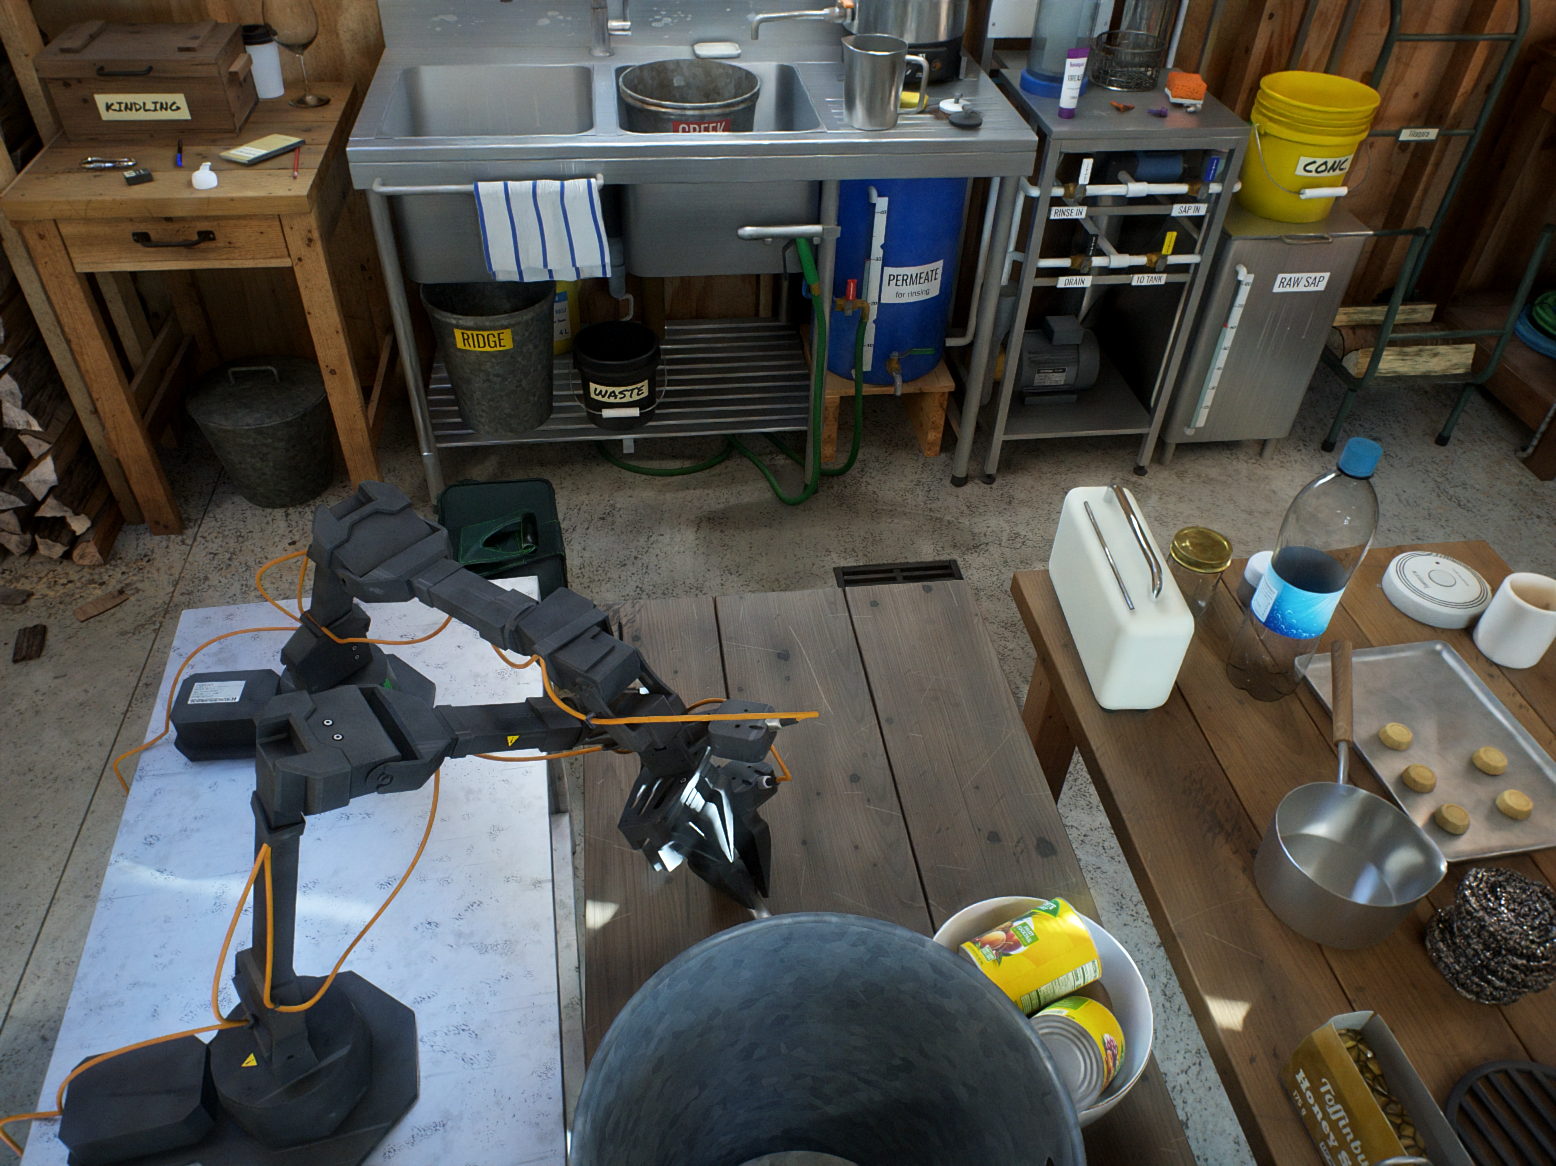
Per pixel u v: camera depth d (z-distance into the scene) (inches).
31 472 93.84
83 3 99.86
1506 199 122.37
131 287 106.13
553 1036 43.82
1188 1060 70.11
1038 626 55.96
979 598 101.78
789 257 96.15
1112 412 115.28
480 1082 42.39
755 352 118.05
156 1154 39.74
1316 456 120.75
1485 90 122.84
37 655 92.15
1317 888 41.22
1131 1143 38.44
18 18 88.74
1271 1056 39.69
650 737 36.20
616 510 109.59
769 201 92.64
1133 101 97.42
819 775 49.90
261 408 100.86
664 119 90.96
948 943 40.93
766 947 30.38
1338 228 102.74
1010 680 94.20
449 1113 41.50
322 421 105.09
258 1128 39.06
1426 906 44.52
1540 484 118.27
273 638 59.53
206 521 106.19
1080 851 81.56
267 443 101.60
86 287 89.10
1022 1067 28.36
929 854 46.97
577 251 88.81
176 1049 40.78
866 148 88.81
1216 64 117.00
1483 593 56.95
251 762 53.33
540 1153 40.55
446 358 100.45
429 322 124.23
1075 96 92.46
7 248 87.25
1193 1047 70.76
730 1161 36.43
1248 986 41.67
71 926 74.35
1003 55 105.96
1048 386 114.19
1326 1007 41.15
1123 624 47.88
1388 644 55.78
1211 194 101.50
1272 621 49.62
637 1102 29.81
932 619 57.74
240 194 84.29
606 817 47.81
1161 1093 39.76
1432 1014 41.09
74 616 96.08
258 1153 39.89
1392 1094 36.14
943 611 58.23
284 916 35.56
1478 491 116.93
